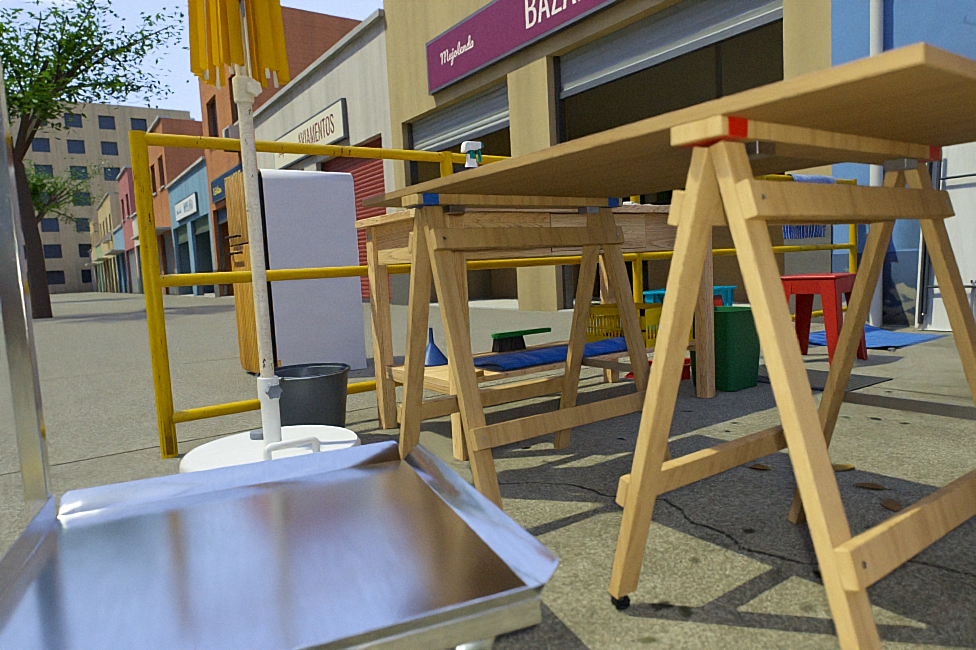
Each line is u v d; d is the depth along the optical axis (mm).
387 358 2210
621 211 2089
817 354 3315
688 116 763
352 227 3565
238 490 1069
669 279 838
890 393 2358
